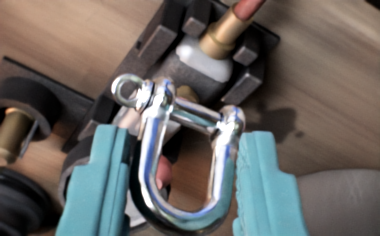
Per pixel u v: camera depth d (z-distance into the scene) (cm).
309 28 30.2
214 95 30.8
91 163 16.5
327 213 36.9
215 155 20.2
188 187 45.7
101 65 35.7
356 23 29.5
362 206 36.6
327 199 37.8
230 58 30.2
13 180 48.7
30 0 32.4
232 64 30.2
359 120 35.3
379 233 35.0
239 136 20.4
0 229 46.2
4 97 36.4
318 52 31.4
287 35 30.9
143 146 18.7
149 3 30.9
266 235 14.5
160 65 30.6
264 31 30.5
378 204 36.6
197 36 28.8
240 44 29.4
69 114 40.0
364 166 39.0
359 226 35.5
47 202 51.4
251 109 36.4
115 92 19.7
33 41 35.1
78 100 38.5
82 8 32.1
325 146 38.1
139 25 32.4
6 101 36.5
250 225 14.9
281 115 36.3
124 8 31.5
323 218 36.7
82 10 32.3
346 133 36.6
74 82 37.6
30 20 33.7
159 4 30.8
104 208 15.0
